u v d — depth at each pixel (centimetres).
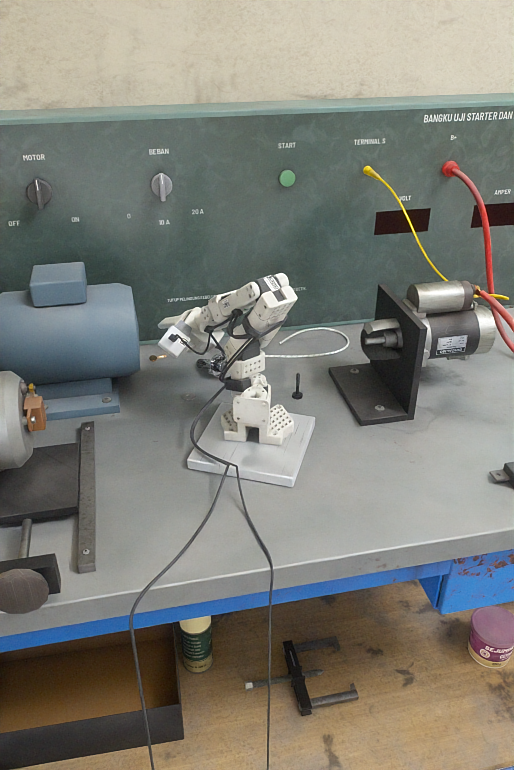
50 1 103.9
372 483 91.4
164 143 107.9
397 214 123.1
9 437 77.5
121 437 100.7
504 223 128.9
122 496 89.1
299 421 101.1
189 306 123.9
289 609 152.3
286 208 118.0
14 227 109.7
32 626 74.7
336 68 118.2
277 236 120.4
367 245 125.2
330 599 154.7
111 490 90.2
